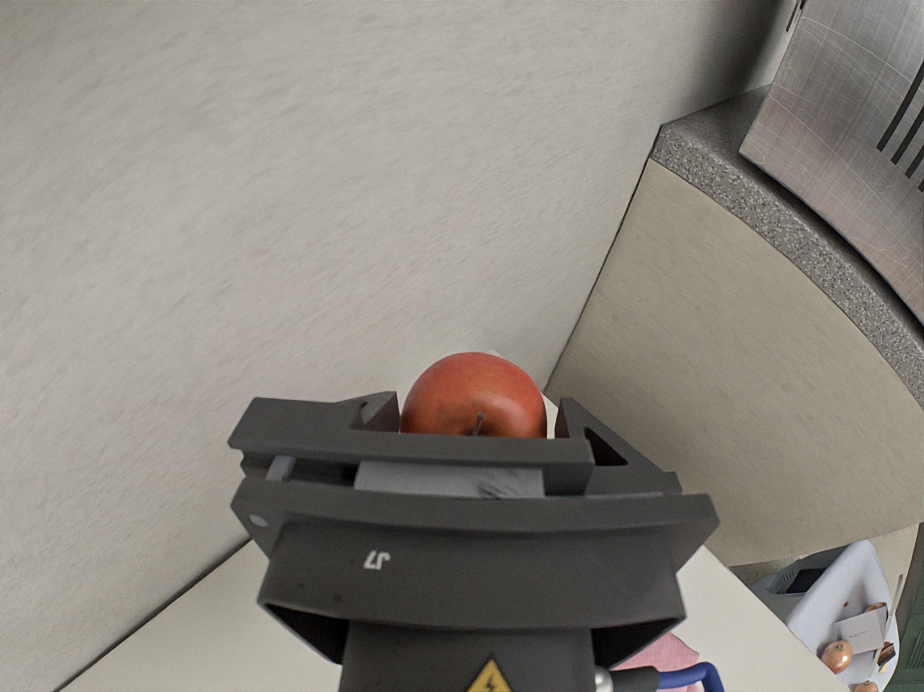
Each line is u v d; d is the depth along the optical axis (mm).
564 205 292
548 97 184
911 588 713
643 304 474
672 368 496
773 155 249
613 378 612
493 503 74
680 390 507
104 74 51
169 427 147
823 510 379
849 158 192
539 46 150
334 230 153
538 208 266
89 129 57
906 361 217
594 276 501
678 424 548
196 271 115
